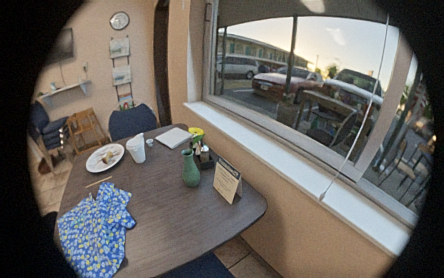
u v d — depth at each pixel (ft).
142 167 1.671
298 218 1.322
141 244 0.839
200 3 1.849
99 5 2.541
